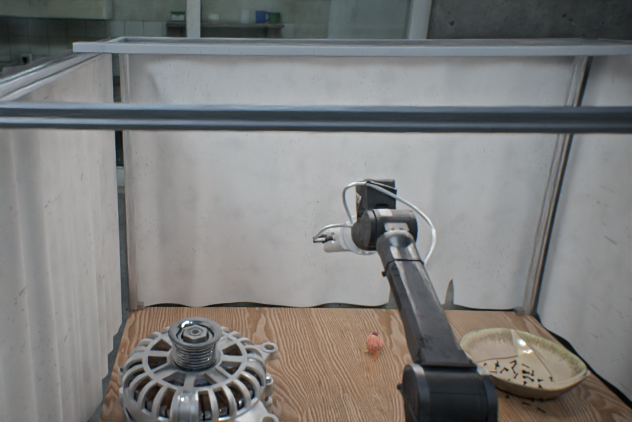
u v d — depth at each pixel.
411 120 0.464
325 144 1.471
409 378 0.642
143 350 1.068
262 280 1.591
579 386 1.309
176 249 1.549
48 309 0.834
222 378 0.997
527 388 1.195
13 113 0.453
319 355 1.383
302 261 1.559
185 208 1.505
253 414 0.970
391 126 0.461
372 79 1.414
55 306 0.906
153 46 0.911
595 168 1.365
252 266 1.583
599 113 0.460
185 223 1.518
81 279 1.071
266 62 1.398
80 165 1.034
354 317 1.553
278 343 1.427
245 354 1.058
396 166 1.498
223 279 1.591
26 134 0.746
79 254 1.054
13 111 0.453
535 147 1.480
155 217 1.528
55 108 0.452
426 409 0.614
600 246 1.354
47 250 0.816
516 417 1.203
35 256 0.795
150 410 0.967
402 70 1.419
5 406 0.728
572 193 1.427
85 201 1.063
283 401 1.223
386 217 0.837
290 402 1.221
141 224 1.517
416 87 1.430
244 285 1.605
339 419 1.176
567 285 1.460
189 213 1.508
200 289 1.576
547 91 1.436
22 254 0.731
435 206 1.524
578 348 1.427
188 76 1.403
